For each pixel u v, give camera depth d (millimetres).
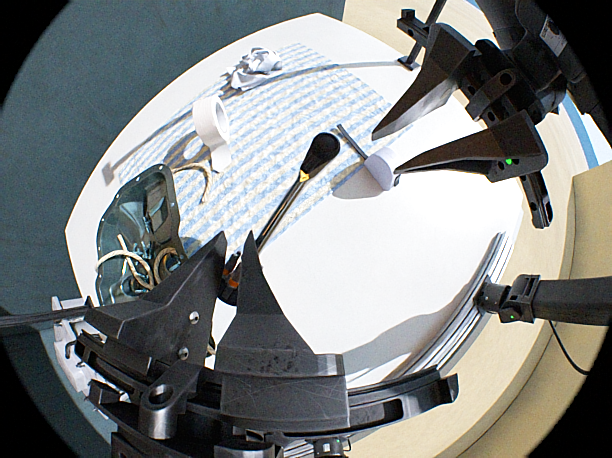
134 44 235
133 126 351
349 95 345
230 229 307
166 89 366
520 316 133
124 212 264
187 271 71
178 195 316
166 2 174
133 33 196
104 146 436
